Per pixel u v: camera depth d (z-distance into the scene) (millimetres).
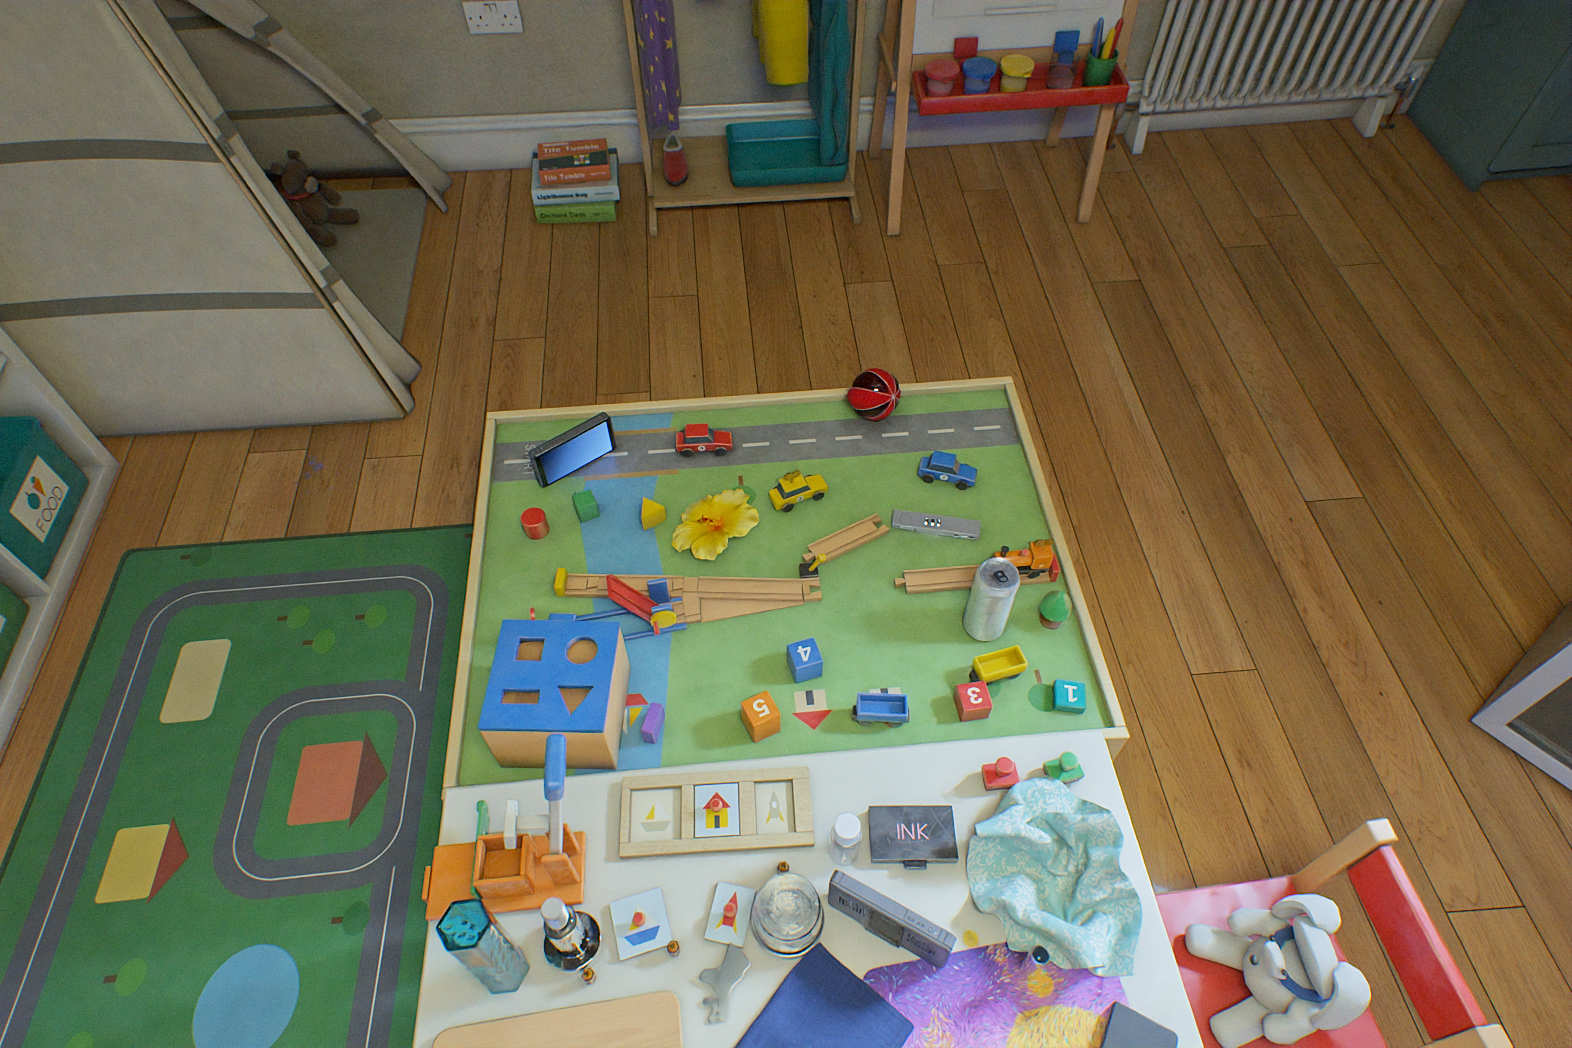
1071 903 1208
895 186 2795
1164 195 3014
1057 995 1177
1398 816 1874
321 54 2795
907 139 3147
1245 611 2138
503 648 1415
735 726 1489
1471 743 1961
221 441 2425
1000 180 3063
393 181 3055
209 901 1776
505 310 2710
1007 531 1707
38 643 2071
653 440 1831
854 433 1842
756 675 1540
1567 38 2664
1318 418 2471
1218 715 1992
